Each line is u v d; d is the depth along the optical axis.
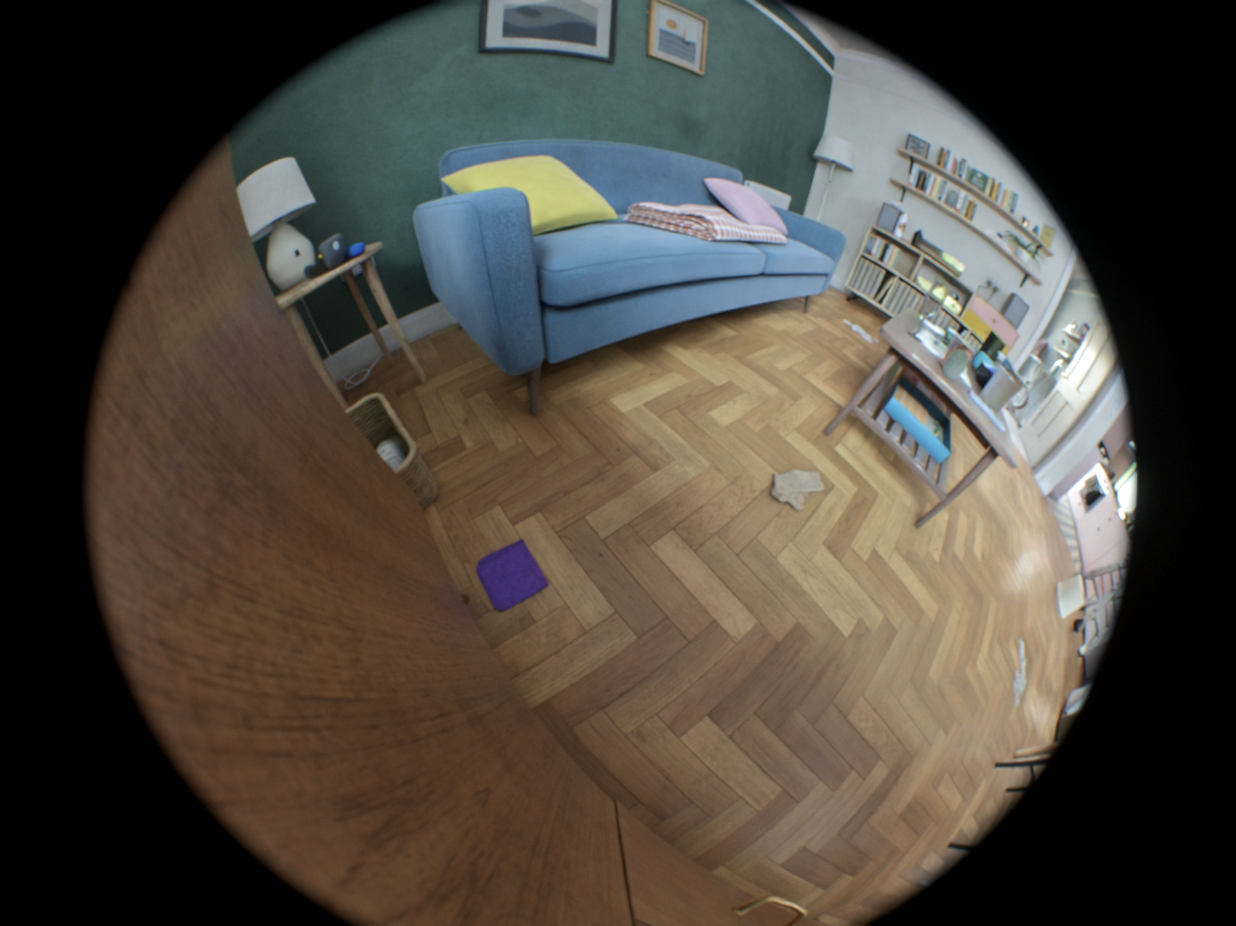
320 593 0.101
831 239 0.994
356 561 0.155
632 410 0.854
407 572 0.231
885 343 1.439
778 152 1.094
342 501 0.175
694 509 0.683
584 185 0.638
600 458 0.755
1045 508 0.704
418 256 0.841
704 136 0.891
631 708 0.449
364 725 0.071
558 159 0.673
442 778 0.083
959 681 0.355
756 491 0.715
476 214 0.328
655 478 0.727
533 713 0.270
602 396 0.884
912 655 0.445
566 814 0.131
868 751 0.330
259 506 0.080
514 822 0.088
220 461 0.058
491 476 0.715
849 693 0.426
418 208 0.581
